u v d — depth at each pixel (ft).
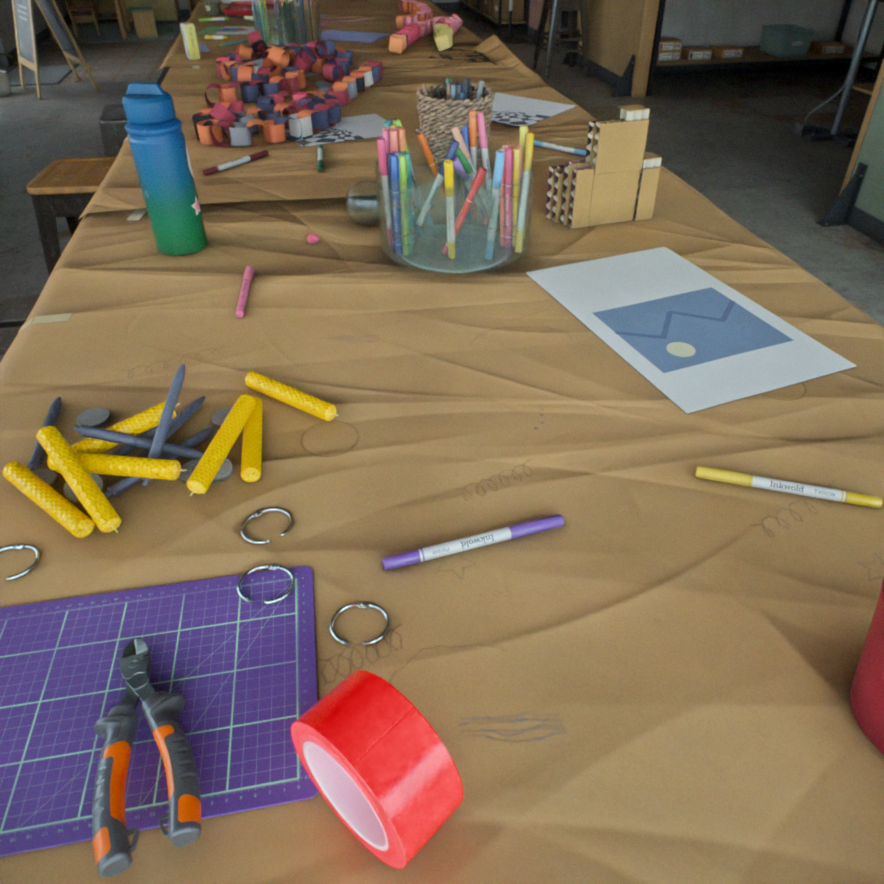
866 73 22.160
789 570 2.216
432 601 2.119
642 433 2.767
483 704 1.853
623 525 2.370
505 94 7.184
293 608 2.086
